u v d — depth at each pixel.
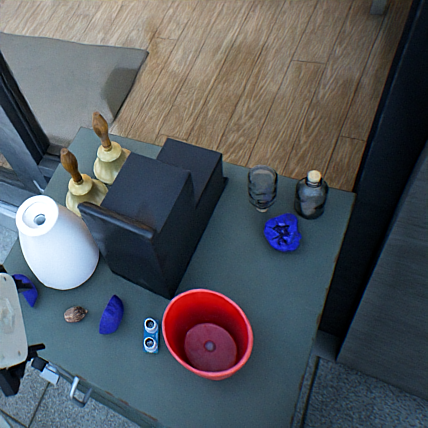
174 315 0.718
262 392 0.705
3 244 1.802
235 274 0.795
